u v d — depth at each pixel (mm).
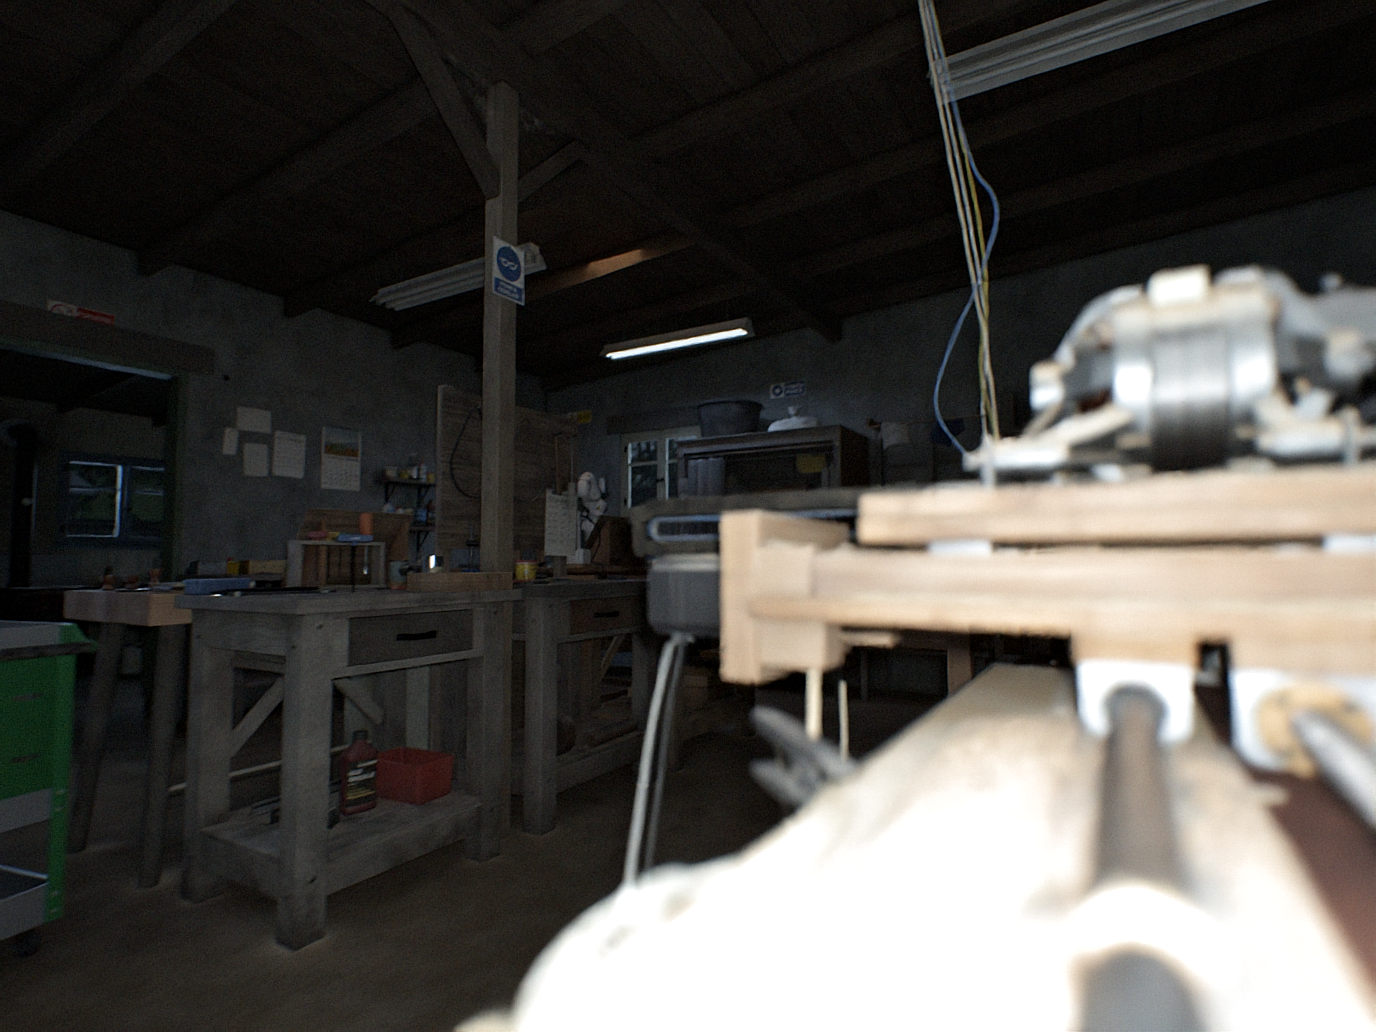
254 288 4784
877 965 192
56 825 1750
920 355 5257
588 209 4043
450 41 2365
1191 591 473
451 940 1779
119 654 2402
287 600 1750
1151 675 467
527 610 2538
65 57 2733
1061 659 2992
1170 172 3750
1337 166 4051
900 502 556
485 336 2535
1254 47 2892
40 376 5552
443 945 1756
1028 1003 199
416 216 4009
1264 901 266
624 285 5082
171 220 3903
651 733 773
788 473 5547
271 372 4835
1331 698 422
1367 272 4008
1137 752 316
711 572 771
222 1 2357
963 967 214
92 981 1610
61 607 5611
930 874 270
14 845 2388
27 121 3069
